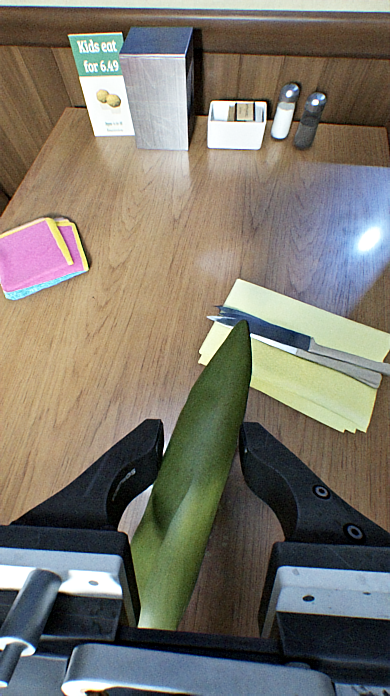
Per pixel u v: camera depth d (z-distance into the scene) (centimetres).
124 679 5.0
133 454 11.6
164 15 52.8
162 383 38.8
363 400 35.7
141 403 37.9
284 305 41.6
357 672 6.3
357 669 6.3
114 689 5.1
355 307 42.0
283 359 38.2
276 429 35.7
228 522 32.0
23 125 79.5
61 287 46.0
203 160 56.6
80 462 35.3
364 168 53.5
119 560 7.0
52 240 46.9
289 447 34.8
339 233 47.6
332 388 36.3
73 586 7.1
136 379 39.2
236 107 54.6
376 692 6.1
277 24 51.0
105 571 6.7
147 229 50.1
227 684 5.1
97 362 40.5
